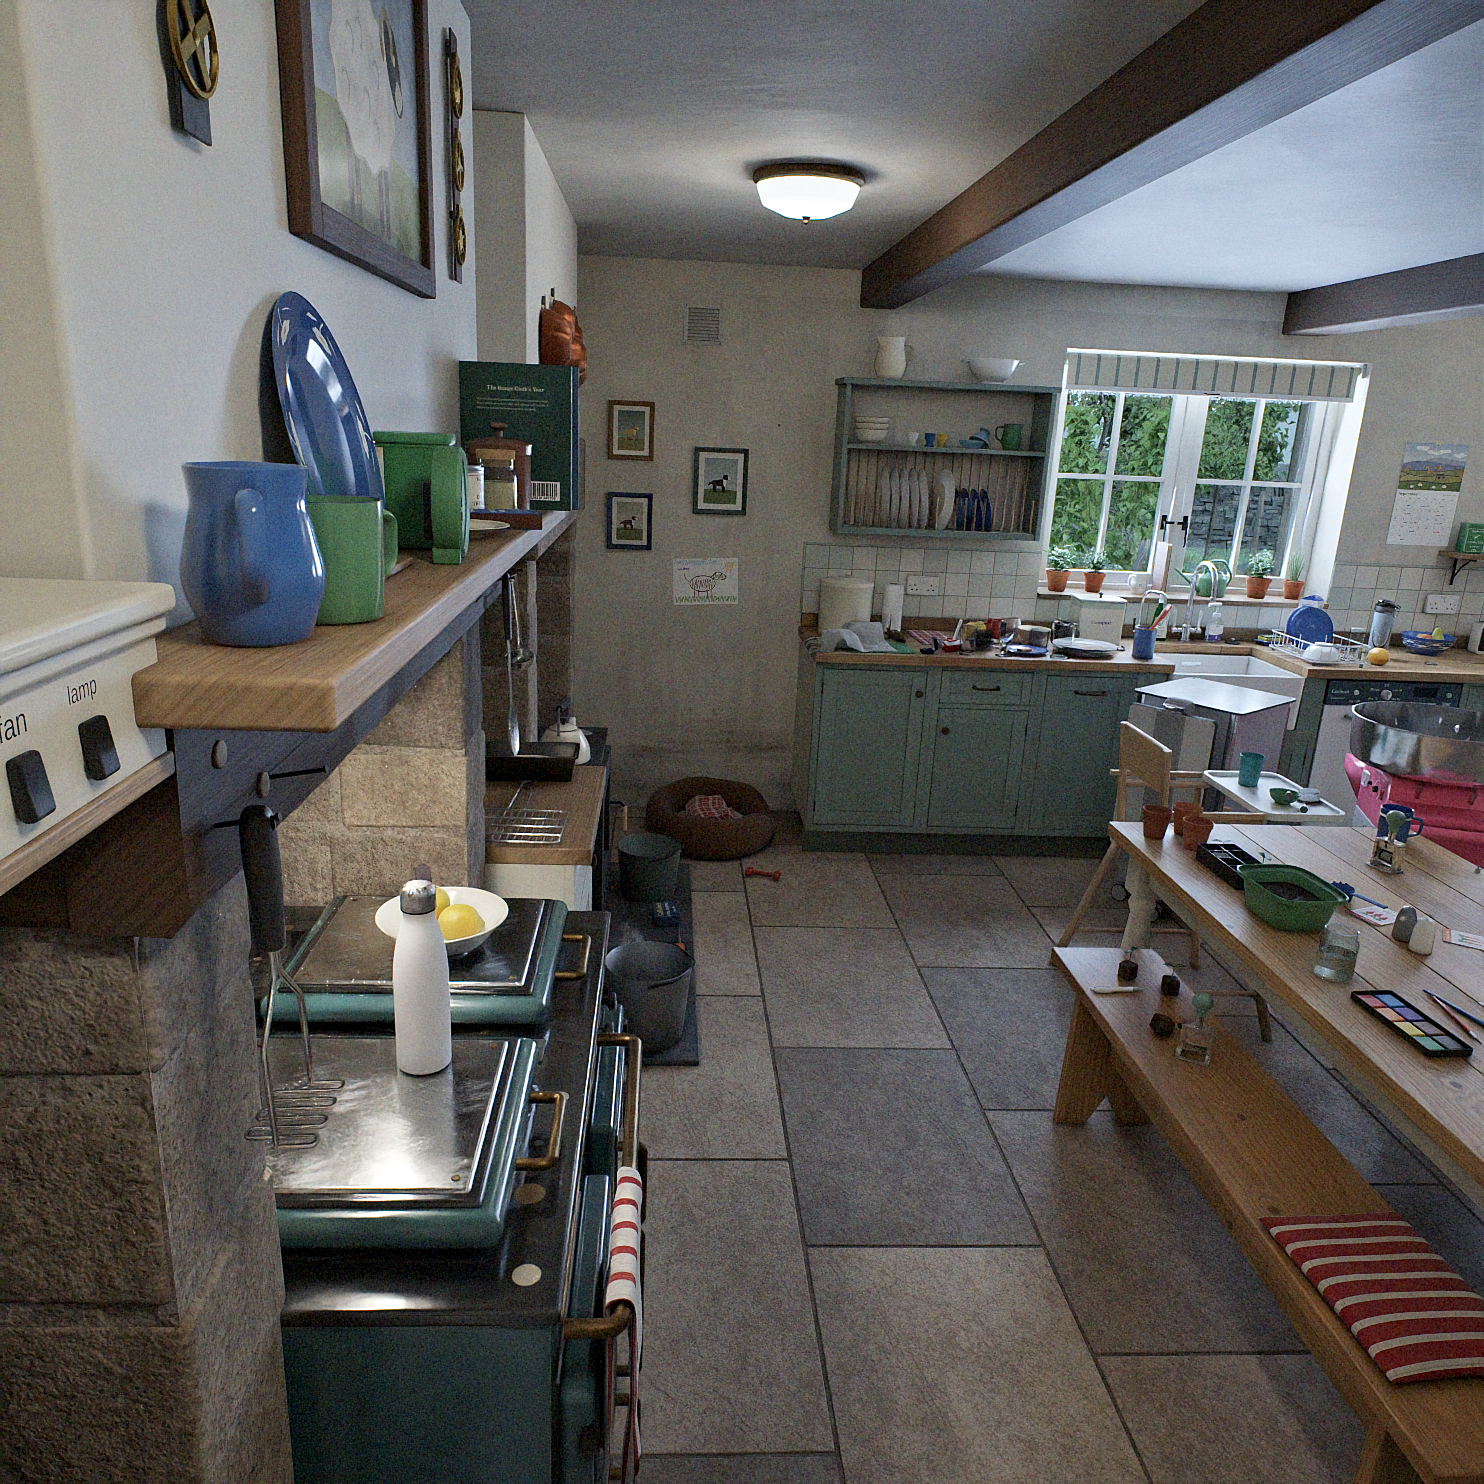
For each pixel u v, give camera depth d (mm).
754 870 4585
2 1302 859
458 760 2078
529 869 2380
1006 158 2709
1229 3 1630
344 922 1888
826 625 4884
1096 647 4774
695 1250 2504
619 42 2008
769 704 5249
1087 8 1753
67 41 655
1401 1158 2943
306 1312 1164
